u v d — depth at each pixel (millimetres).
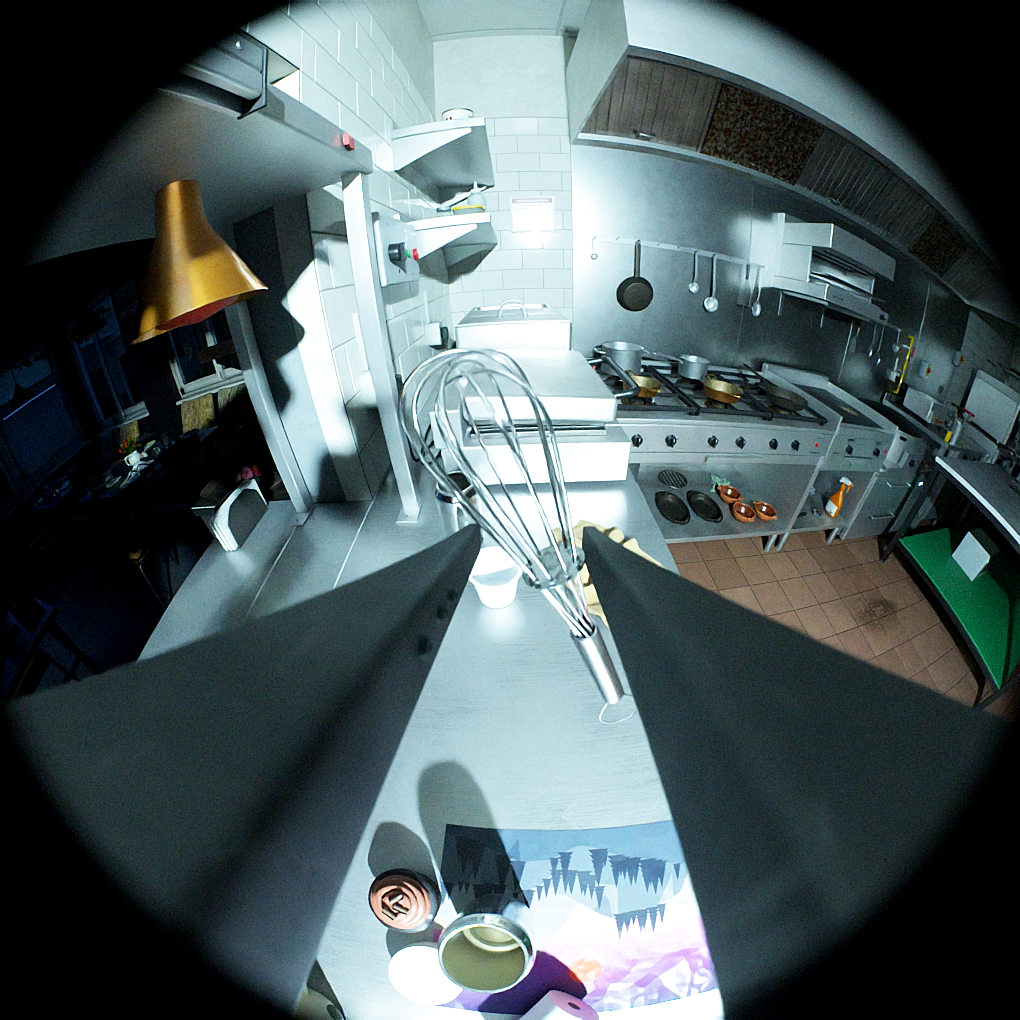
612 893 187
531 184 1179
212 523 530
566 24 512
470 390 611
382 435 741
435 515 640
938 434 1237
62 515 1719
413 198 820
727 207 1149
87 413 2124
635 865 207
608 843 229
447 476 78
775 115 586
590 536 92
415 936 153
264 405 506
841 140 527
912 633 1058
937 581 1030
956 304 995
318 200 361
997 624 641
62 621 1194
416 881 181
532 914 176
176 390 2246
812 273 1137
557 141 1028
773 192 1029
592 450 636
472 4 379
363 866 208
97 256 1124
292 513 666
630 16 227
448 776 295
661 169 1076
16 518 1168
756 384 1554
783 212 1090
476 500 509
